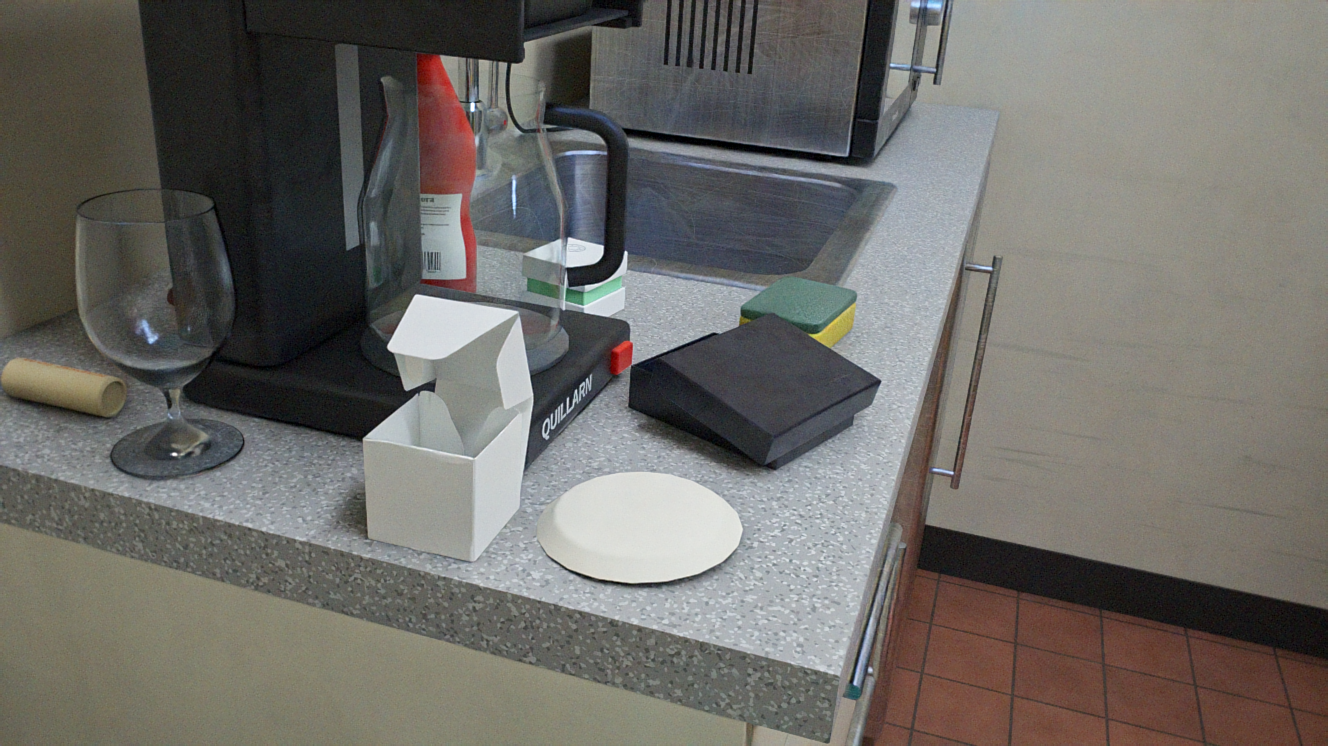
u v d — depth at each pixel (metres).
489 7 0.554
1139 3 1.765
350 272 0.744
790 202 1.366
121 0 0.847
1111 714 1.882
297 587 0.597
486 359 0.610
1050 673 1.972
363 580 0.580
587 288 0.862
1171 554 2.082
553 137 1.471
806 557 0.597
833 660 0.519
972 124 1.749
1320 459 1.935
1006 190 1.933
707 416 0.683
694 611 0.547
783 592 0.566
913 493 1.552
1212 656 2.044
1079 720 1.863
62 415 0.694
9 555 0.663
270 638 0.619
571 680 0.561
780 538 0.613
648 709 0.552
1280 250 1.833
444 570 0.566
